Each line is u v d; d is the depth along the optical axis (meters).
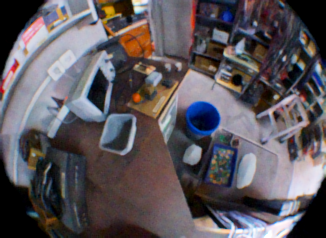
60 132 0.331
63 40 0.228
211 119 0.982
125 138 0.306
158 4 0.969
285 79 0.868
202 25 1.156
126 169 0.263
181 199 0.217
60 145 0.300
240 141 0.941
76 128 0.336
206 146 1.117
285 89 0.852
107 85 0.368
